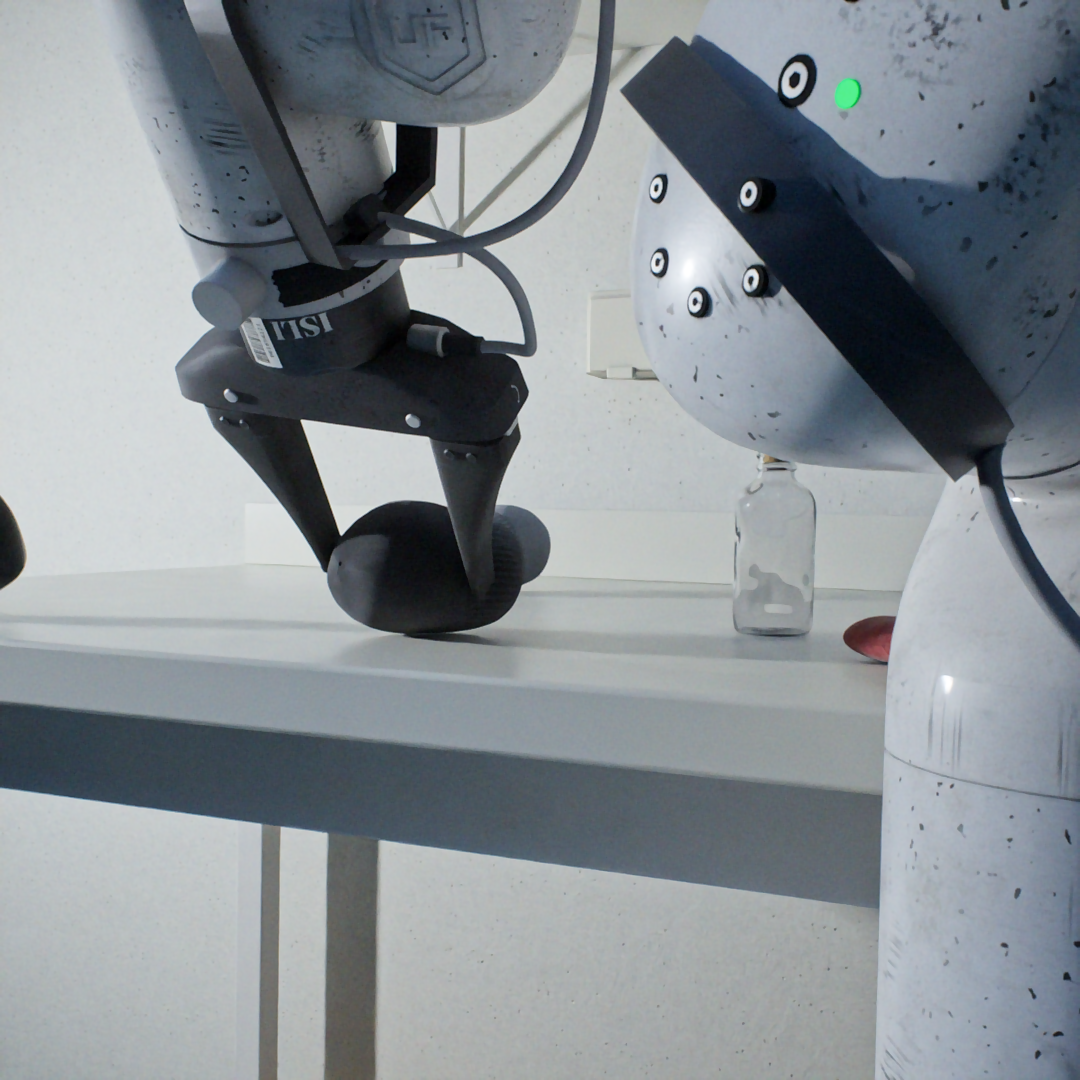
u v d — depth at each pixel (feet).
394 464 3.752
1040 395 0.704
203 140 1.186
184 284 4.031
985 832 0.825
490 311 3.621
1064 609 0.718
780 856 1.423
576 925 3.559
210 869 4.040
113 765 1.786
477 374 1.439
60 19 4.202
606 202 3.479
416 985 3.761
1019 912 0.810
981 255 0.605
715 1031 3.410
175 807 1.746
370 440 3.781
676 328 0.741
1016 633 0.829
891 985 0.915
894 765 0.915
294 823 1.671
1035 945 0.803
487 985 3.670
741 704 1.286
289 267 1.283
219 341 1.509
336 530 1.803
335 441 3.828
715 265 0.703
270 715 1.506
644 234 0.773
